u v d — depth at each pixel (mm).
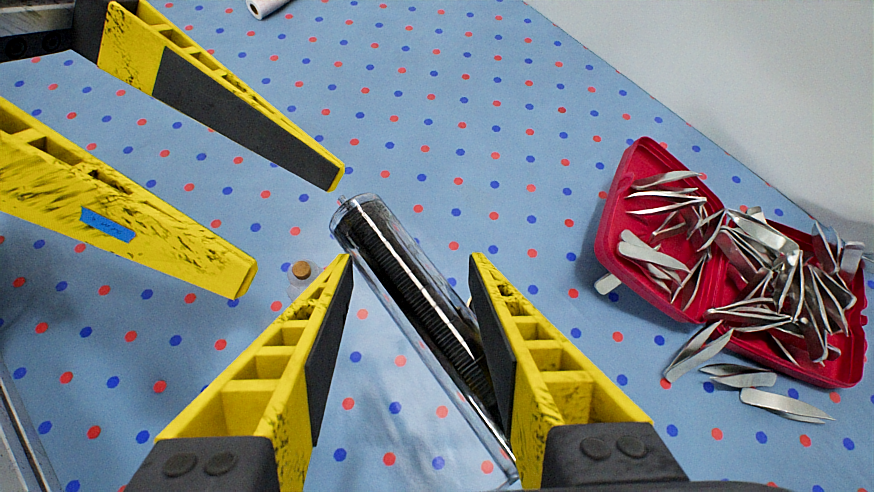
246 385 89
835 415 433
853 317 457
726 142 569
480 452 400
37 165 107
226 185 509
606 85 617
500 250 493
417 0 675
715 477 402
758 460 410
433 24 653
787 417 426
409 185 524
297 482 91
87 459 379
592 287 479
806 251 488
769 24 460
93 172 114
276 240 482
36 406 395
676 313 433
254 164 524
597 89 613
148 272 457
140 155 521
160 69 176
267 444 74
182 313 440
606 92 611
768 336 458
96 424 391
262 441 74
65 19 169
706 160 568
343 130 555
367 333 442
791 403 418
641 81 612
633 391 432
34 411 393
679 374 433
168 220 117
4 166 107
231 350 427
